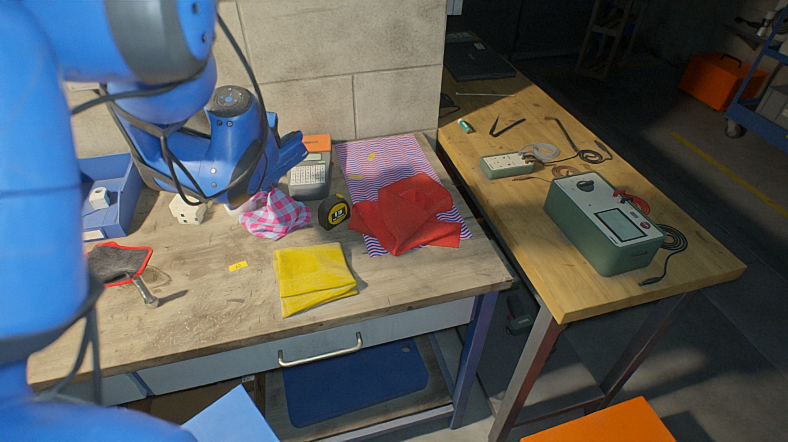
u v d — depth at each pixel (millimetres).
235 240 938
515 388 1095
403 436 1392
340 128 1206
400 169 1135
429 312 899
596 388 1327
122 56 267
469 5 3226
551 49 3664
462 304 912
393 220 933
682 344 1643
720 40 3218
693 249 920
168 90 388
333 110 1164
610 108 3076
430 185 1082
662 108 3083
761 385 1516
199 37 289
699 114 3021
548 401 1297
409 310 835
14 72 205
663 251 916
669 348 1631
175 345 744
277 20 977
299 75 1075
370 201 990
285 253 857
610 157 1184
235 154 632
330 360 1372
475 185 1100
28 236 214
